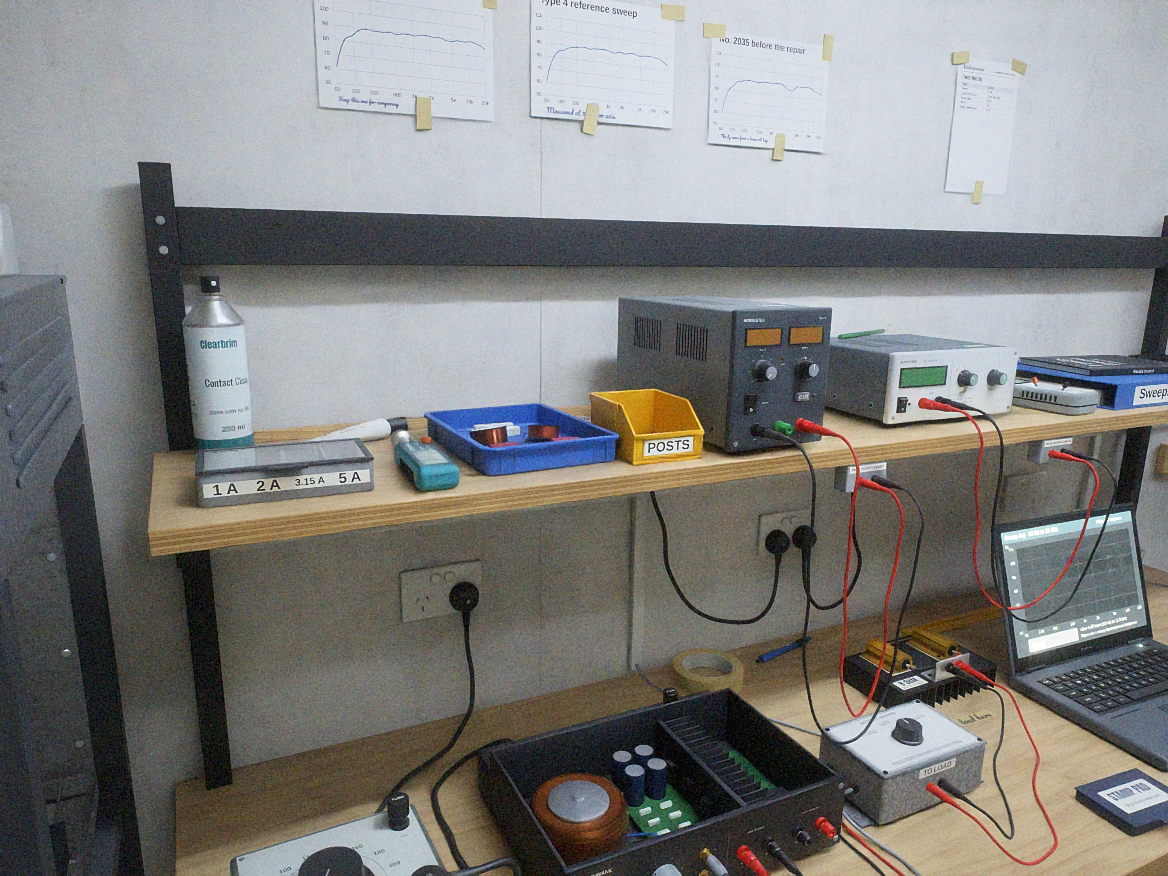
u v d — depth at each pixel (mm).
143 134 875
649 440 872
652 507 1270
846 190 1299
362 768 1057
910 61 1299
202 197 912
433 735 1131
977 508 1029
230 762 1016
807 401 936
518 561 1187
